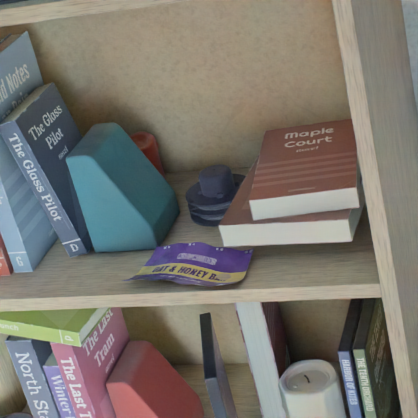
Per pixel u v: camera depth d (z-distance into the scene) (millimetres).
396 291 970
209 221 1160
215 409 1119
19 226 1127
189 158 1295
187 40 1214
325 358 1399
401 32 1113
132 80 1259
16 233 1127
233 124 1255
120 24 1226
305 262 1040
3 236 1134
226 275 1051
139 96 1268
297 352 1406
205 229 1151
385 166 949
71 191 1151
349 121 1146
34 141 1109
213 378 1101
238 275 1043
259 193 1032
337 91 1199
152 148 1230
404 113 1092
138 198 1123
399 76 1075
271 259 1060
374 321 1153
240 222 1035
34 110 1125
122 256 1136
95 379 1232
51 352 1246
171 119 1273
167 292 1046
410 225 1078
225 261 1067
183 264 1076
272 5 1166
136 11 1212
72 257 1159
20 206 1132
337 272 1010
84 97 1288
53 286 1108
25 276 1143
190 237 1142
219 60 1217
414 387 1028
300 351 1404
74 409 1230
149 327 1450
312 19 1162
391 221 961
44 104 1146
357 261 1020
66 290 1094
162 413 1265
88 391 1213
